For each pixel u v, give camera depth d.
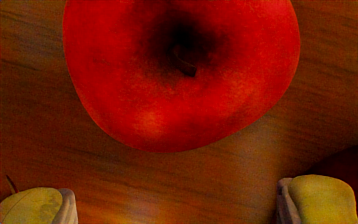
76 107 0.278
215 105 0.217
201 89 0.219
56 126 0.280
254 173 0.289
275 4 0.219
